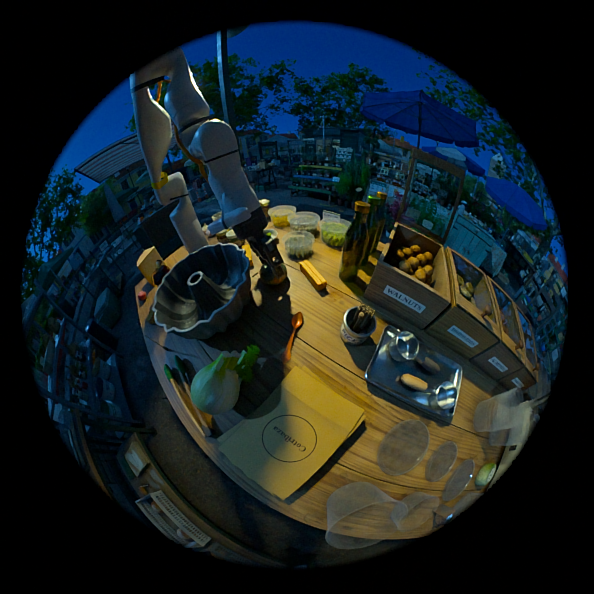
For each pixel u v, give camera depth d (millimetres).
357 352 276
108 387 547
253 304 364
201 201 4640
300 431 173
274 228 594
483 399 121
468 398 147
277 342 302
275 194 3699
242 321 336
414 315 276
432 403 167
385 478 105
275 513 292
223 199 216
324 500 95
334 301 355
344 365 263
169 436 622
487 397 116
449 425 130
